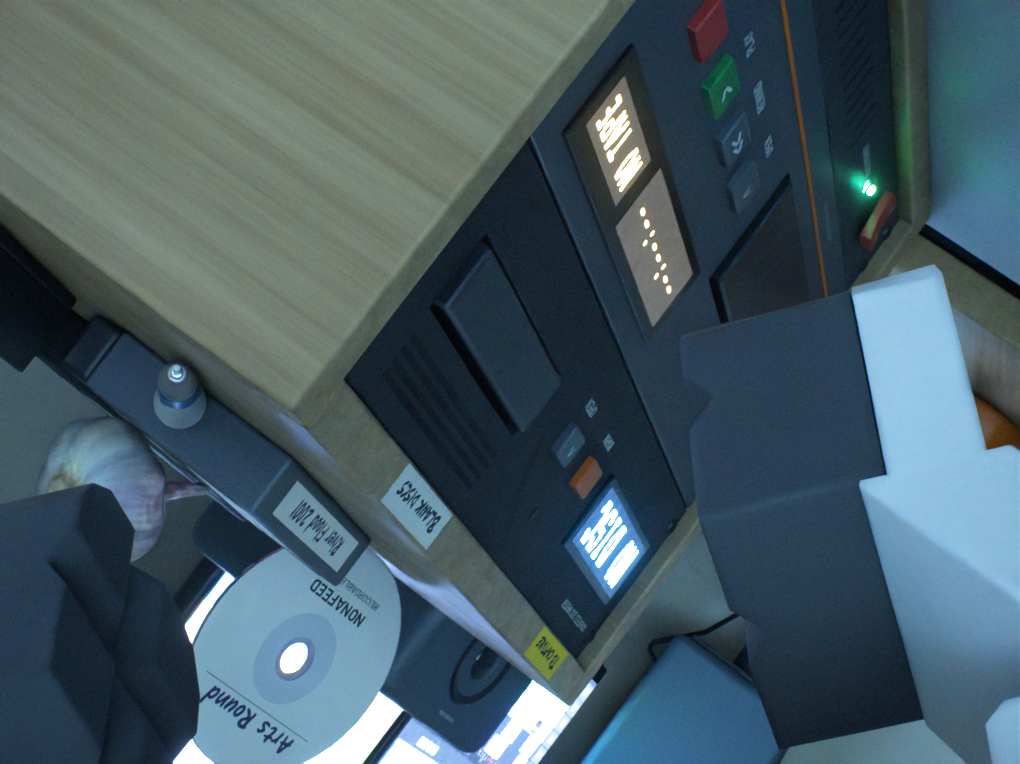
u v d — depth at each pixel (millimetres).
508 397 804
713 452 118
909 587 114
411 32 672
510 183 705
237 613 1025
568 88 699
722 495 115
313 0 680
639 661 2729
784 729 124
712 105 807
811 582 117
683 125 805
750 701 2494
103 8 692
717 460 117
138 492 864
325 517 906
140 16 689
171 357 810
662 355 945
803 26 852
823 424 117
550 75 661
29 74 690
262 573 1025
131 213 671
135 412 845
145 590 139
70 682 123
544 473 904
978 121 1019
